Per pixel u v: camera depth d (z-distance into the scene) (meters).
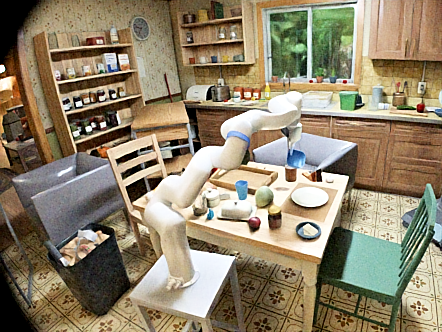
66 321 1.454
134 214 1.825
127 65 2.855
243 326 1.249
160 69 3.604
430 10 2.111
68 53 2.385
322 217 1.225
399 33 2.303
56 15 2.174
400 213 2.463
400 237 2.145
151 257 2.041
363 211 2.528
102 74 2.526
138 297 0.883
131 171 3.356
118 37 2.838
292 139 1.225
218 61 3.560
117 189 2.131
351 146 2.175
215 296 0.893
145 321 0.944
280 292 1.705
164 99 3.762
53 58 2.252
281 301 1.639
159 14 3.398
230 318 1.535
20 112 6.145
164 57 3.633
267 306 1.609
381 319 1.471
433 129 2.303
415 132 2.381
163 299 0.878
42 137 2.289
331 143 2.333
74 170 2.240
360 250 1.415
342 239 1.506
